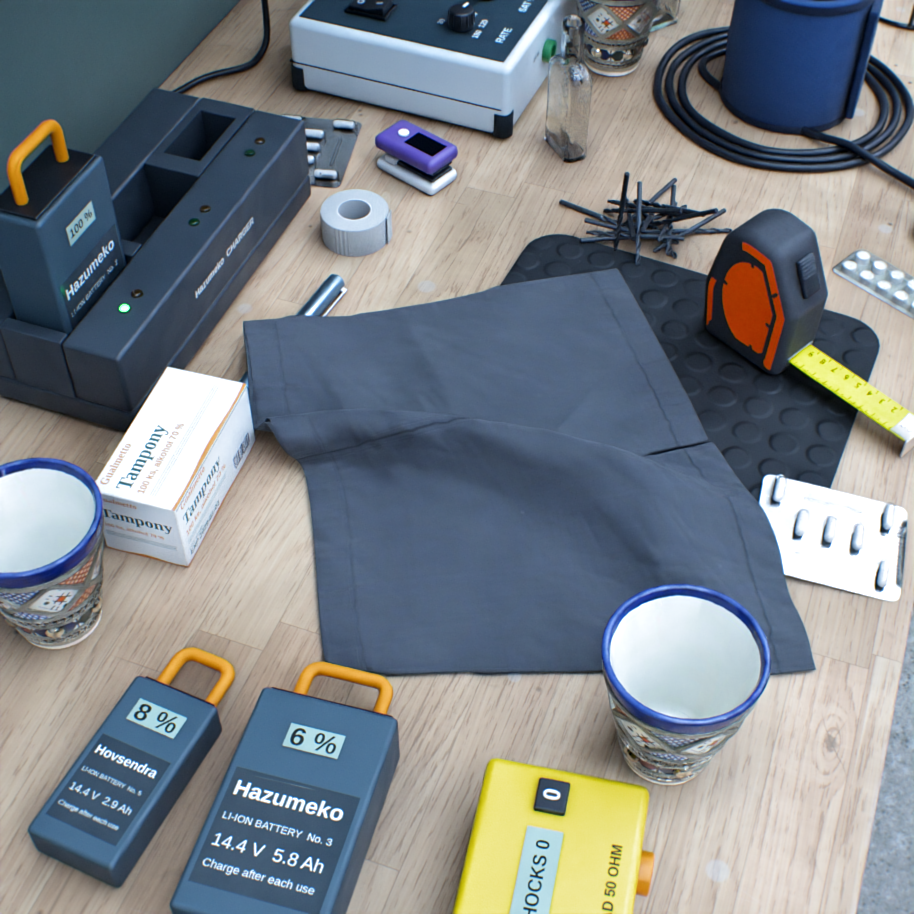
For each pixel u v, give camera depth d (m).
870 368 0.950
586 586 0.821
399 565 0.831
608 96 1.182
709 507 0.840
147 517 0.805
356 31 1.119
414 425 0.858
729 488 0.867
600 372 0.942
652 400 0.924
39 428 0.910
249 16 1.268
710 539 0.828
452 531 0.849
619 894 0.641
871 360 0.956
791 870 0.702
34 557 0.799
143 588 0.822
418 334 0.971
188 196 0.960
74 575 0.735
